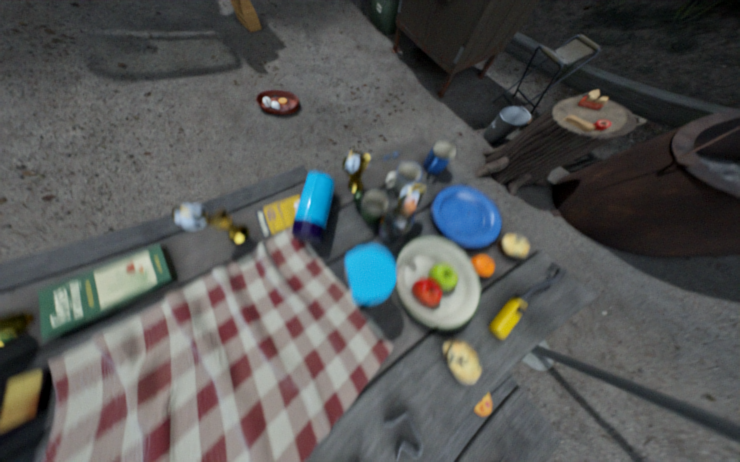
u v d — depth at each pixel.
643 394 0.767
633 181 1.188
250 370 0.386
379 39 2.360
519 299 0.449
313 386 0.376
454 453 0.588
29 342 0.406
